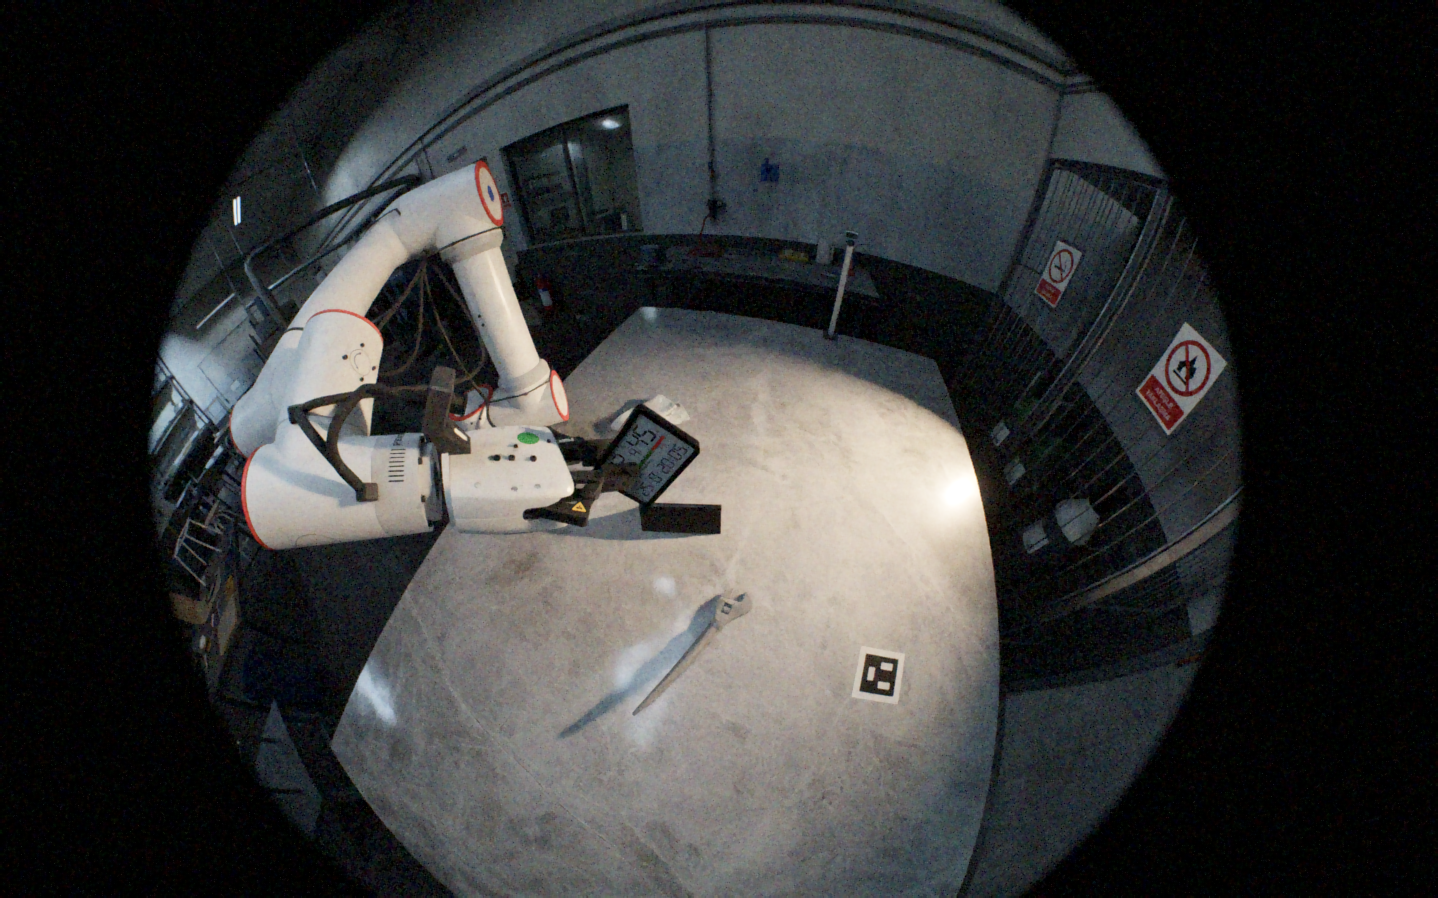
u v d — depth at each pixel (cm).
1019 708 73.1
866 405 80.1
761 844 23.5
